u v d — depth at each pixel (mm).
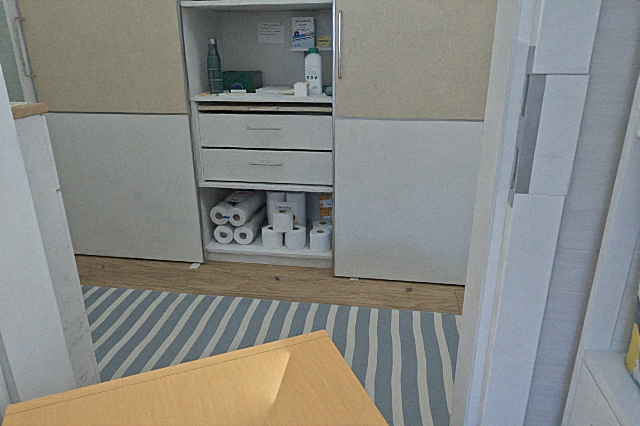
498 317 623
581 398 582
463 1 1810
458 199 2082
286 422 726
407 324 1930
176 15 2048
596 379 544
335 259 2286
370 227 2198
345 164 2112
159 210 2402
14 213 845
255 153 2279
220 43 2581
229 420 731
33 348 907
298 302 2100
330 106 2175
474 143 1987
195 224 2395
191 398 776
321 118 2166
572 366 646
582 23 490
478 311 654
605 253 535
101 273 2391
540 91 519
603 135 538
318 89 2249
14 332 858
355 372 1655
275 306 2070
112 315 2014
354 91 1995
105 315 2015
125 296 2163
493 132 627
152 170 2329
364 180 2124
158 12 2057
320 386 800
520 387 654
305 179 2283
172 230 2430
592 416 549
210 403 765
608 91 521
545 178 551
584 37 494
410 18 1861
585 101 529
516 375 649
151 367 1691
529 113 529
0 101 804
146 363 1712
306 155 2240
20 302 869
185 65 2121
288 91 2250
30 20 2166
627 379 527
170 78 2151
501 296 612
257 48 2580
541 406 677
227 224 2520
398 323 1938
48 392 953
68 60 2203
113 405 763
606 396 518
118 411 751
